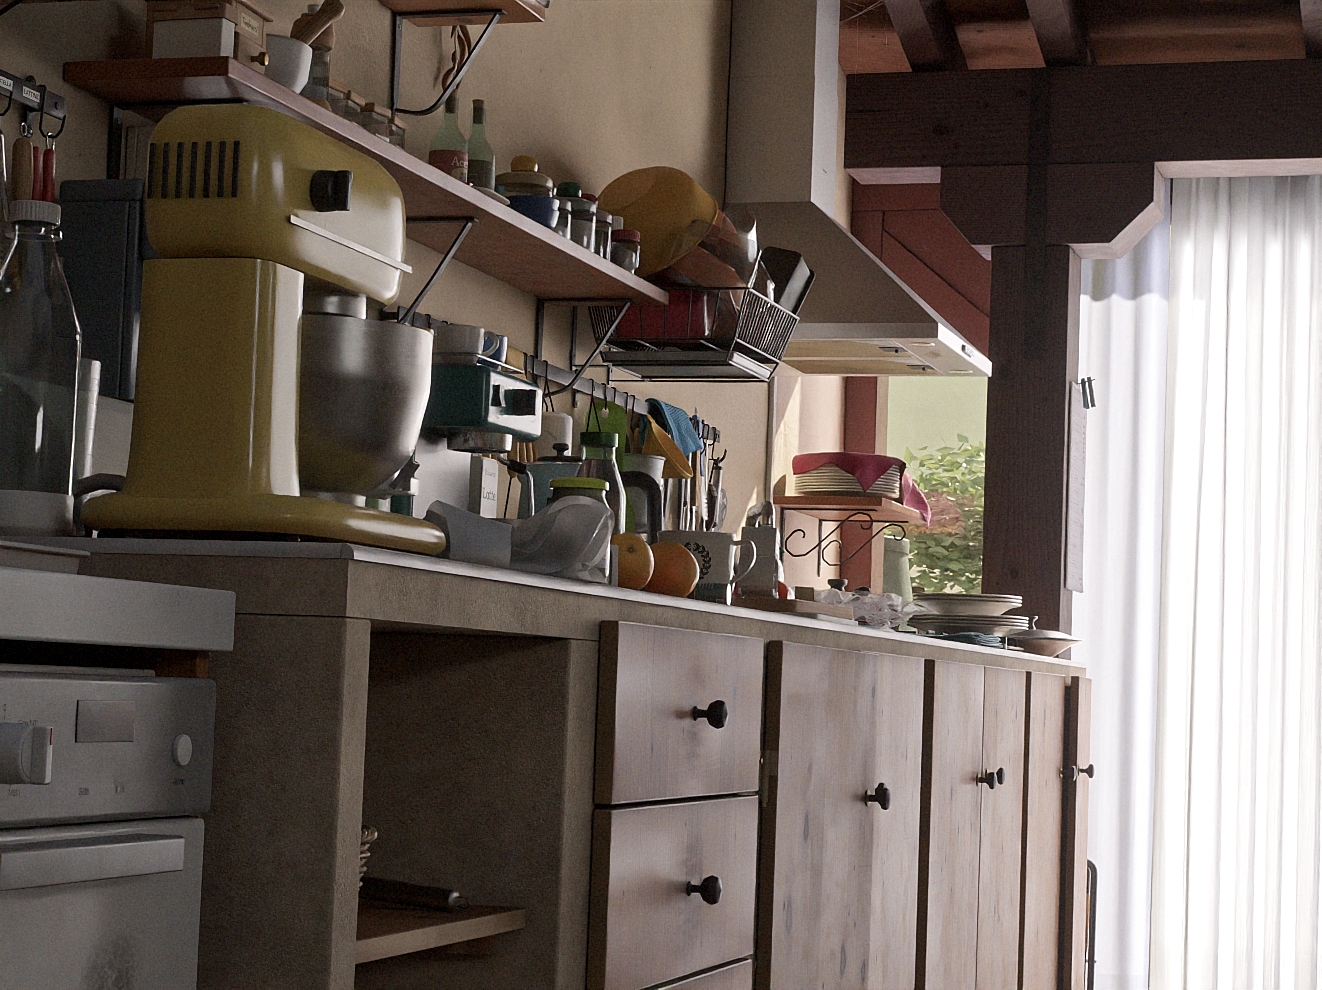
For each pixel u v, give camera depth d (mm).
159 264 2080
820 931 3313
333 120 3155
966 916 4341
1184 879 6088
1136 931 6166
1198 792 6134
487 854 2484
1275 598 6109
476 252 4000
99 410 2585
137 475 2066
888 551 6911
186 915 1911
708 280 4544
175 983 1896
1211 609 6168
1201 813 6123
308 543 2001
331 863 1970
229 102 3008
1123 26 6181
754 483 5805
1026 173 6051
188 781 1902
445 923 2274
